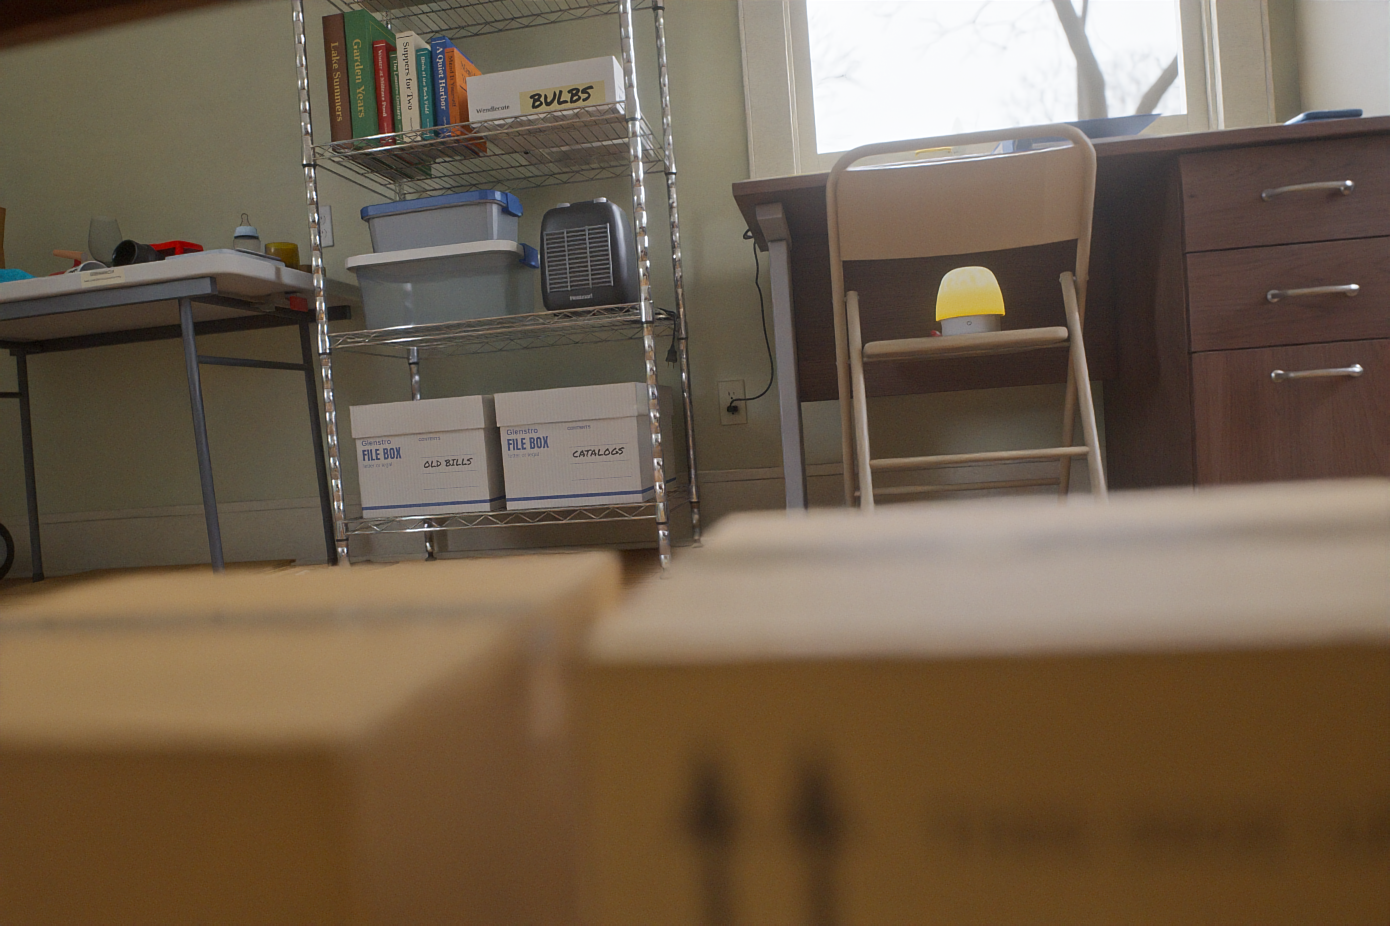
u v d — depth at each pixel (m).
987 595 0.279
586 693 0.252
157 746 0.261
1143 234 1.749
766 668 0.242
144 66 2.530
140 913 0.266
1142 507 0.455
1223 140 1.506
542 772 0.411
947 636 0.234
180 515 2.587
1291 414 1.533
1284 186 1.512
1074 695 0.227
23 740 0.269
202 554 2.574
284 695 0.297
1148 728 0.224
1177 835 0.224
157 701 0.299
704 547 0.434
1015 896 0.233
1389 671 0.213
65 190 2.598
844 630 0.249
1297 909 0.220
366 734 0.266
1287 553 0.306
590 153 2.164
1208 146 1.513
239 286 2.001
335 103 1.980
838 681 0.238
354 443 2.492
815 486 2.272
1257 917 0.222
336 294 2.235
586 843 0.470
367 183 2.438
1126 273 1.869
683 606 0.298
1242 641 0.219
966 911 0.236
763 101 2.231
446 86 1.967
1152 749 0.224
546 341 2.382
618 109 1.875
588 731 0.253
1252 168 1.519
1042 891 0.232
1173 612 0.239
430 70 1.965
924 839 0.237
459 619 0.398
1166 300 1.653
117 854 0.266
